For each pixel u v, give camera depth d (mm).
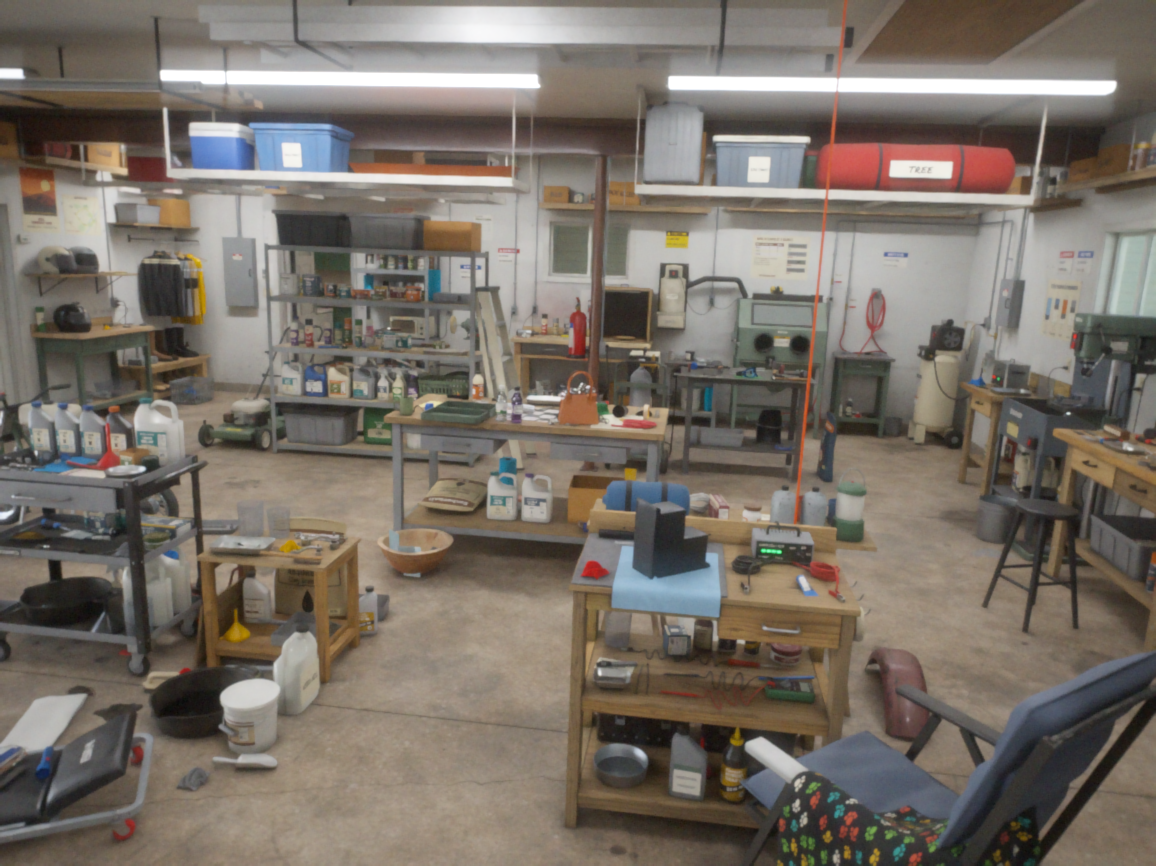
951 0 3259
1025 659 3931
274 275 9726
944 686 3649
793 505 3255
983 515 5618
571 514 4945
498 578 4662
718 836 2646
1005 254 7760
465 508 4954
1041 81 4525
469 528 4843
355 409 7338
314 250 6808
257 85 5629
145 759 2769
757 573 2616
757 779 2178
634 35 3021
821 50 4134
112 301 8725
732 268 9020
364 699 3366
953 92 5004
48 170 7787
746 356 8587
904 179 5164
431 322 9425
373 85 5474
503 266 9352
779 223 8857
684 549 2551
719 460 7589
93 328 8243
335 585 3877
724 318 9143
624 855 2547
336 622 3786
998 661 3901
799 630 2371
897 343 8951
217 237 9735
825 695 2616
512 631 4018
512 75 4891
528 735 3159
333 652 3539
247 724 2942
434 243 6731
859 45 3958
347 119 6691
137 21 4077
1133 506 5295
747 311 8652
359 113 6658
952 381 8369
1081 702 1571
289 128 5569
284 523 3666
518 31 3065
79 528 3730
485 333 7241
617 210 9020
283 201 9538
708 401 9074
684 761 2589
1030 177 6837
